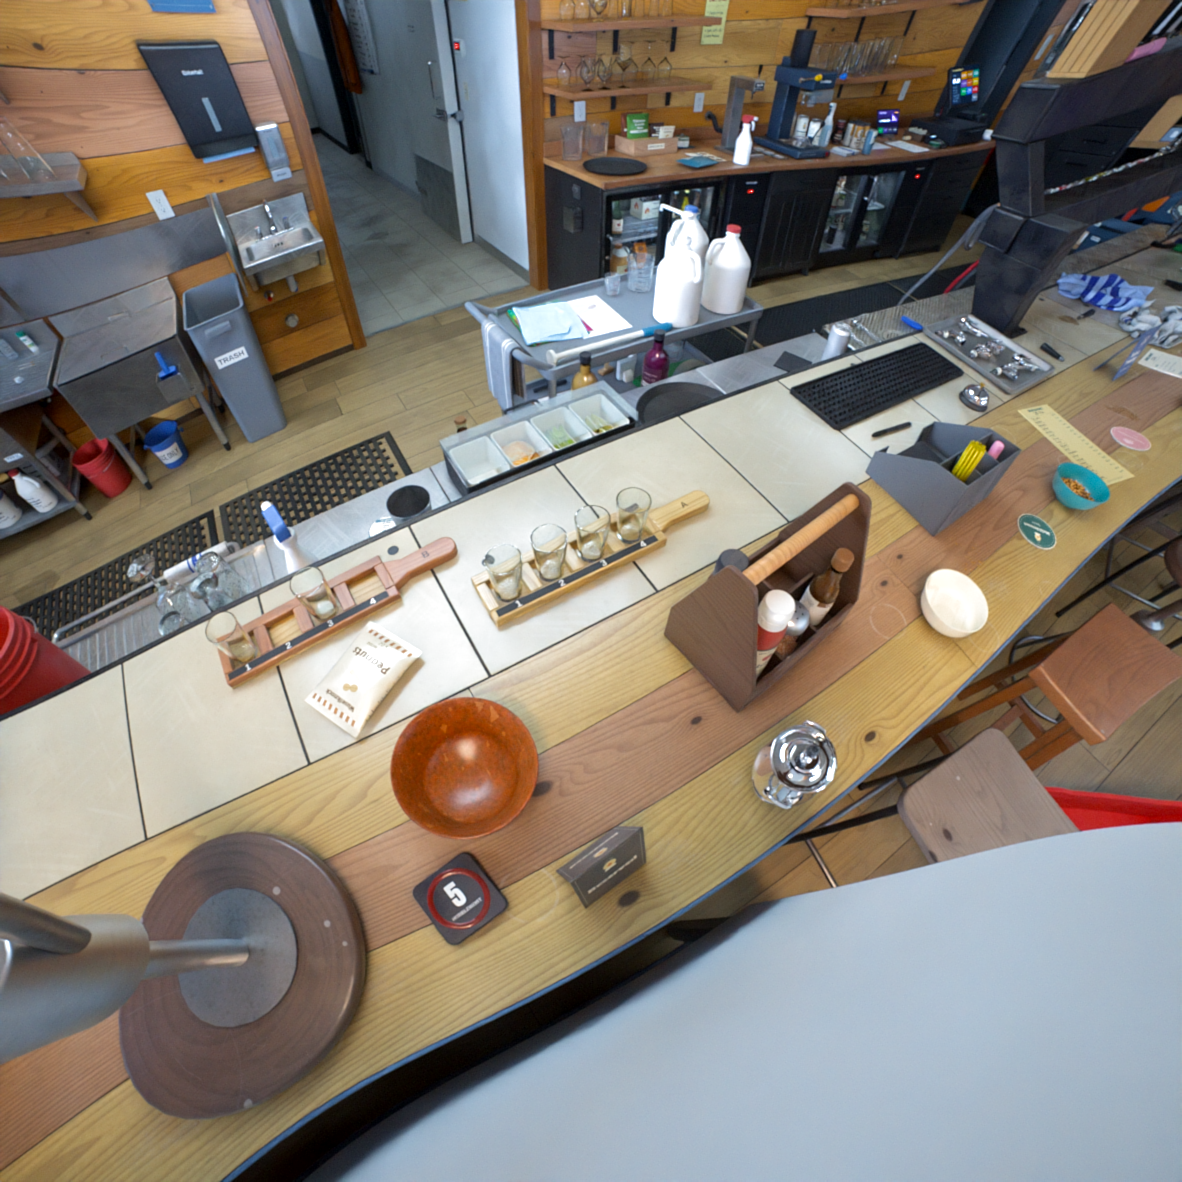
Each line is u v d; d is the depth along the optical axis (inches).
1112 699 42.55
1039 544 38.39
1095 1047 6.00
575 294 73.86
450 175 142.39
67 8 63.88
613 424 57.72
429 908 25.17
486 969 23.95
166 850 26.49
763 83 101.34
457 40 108.34
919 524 39.79
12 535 95.72
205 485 101.45
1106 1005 6.36
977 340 56.59
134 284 86.83
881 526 39.52
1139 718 69.97
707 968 23.15
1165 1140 5.04
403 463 101.97
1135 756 66.67
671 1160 8.86
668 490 41.53
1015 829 36.23
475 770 29.78
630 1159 9.67
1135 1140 5.14
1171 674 43.66
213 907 23.63
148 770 29.18
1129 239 101.58
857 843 63.19
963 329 57.06
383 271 151.73
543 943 24.74
